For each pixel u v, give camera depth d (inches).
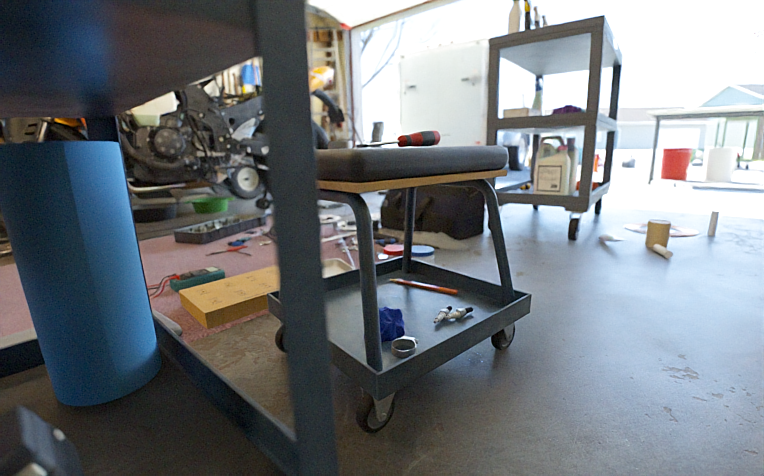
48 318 13.42
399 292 30.83
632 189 125.61
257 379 24.94
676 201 96.25
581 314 32.92
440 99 213.51
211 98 73.23
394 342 22.08
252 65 176.09
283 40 6.94
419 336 23.36
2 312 35.72
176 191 99.59
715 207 85.22
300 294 8.13
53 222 12.75
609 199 103.38
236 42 7.21
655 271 43.11
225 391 14.04
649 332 28.97
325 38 202.95
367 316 18.47
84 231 13.40
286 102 7.19
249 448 12.34
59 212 12.77
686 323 30.01
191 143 76.73
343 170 17.60
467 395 22.63
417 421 20.56
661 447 17.47
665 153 155.93
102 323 14.17
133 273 15.46
